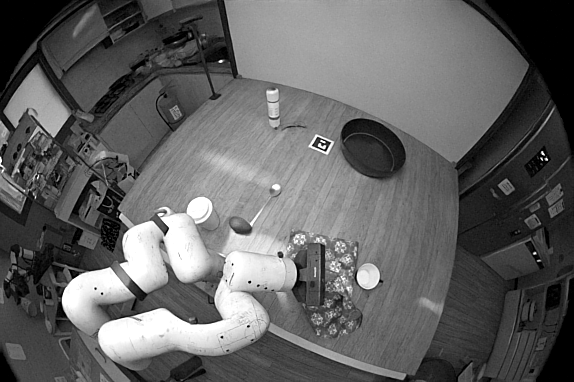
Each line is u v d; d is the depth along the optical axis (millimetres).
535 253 496
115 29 706
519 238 641
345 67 740
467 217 1033
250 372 1182
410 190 752
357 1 358
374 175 731
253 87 1043
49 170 751
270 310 621
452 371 883
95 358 582
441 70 431
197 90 1482
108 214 1447
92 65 815
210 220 637
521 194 462
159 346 234
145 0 562
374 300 610
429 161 810
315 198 754
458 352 1012
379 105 839
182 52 1177
